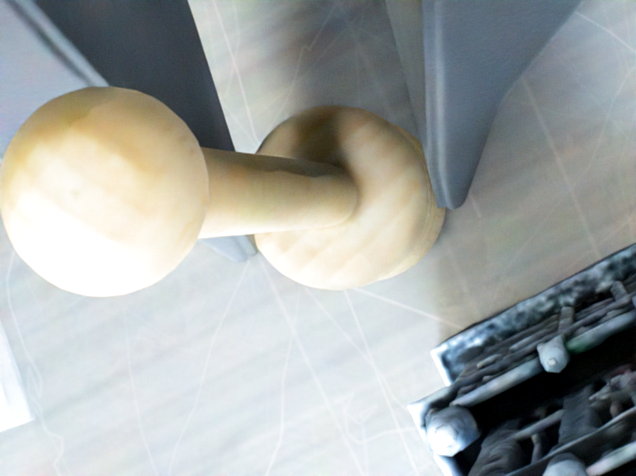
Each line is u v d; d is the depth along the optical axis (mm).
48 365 196
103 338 195
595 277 174
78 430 196
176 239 85
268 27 193
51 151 82
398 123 191
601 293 173
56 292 196
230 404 193
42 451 196
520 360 126
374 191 164
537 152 188
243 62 194
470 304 189
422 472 189
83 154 82
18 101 113
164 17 143
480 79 129
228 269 193
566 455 81
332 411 191
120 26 124
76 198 81
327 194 143
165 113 86
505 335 175
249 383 192
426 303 189
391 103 191
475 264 189
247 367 193
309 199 134
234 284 193
